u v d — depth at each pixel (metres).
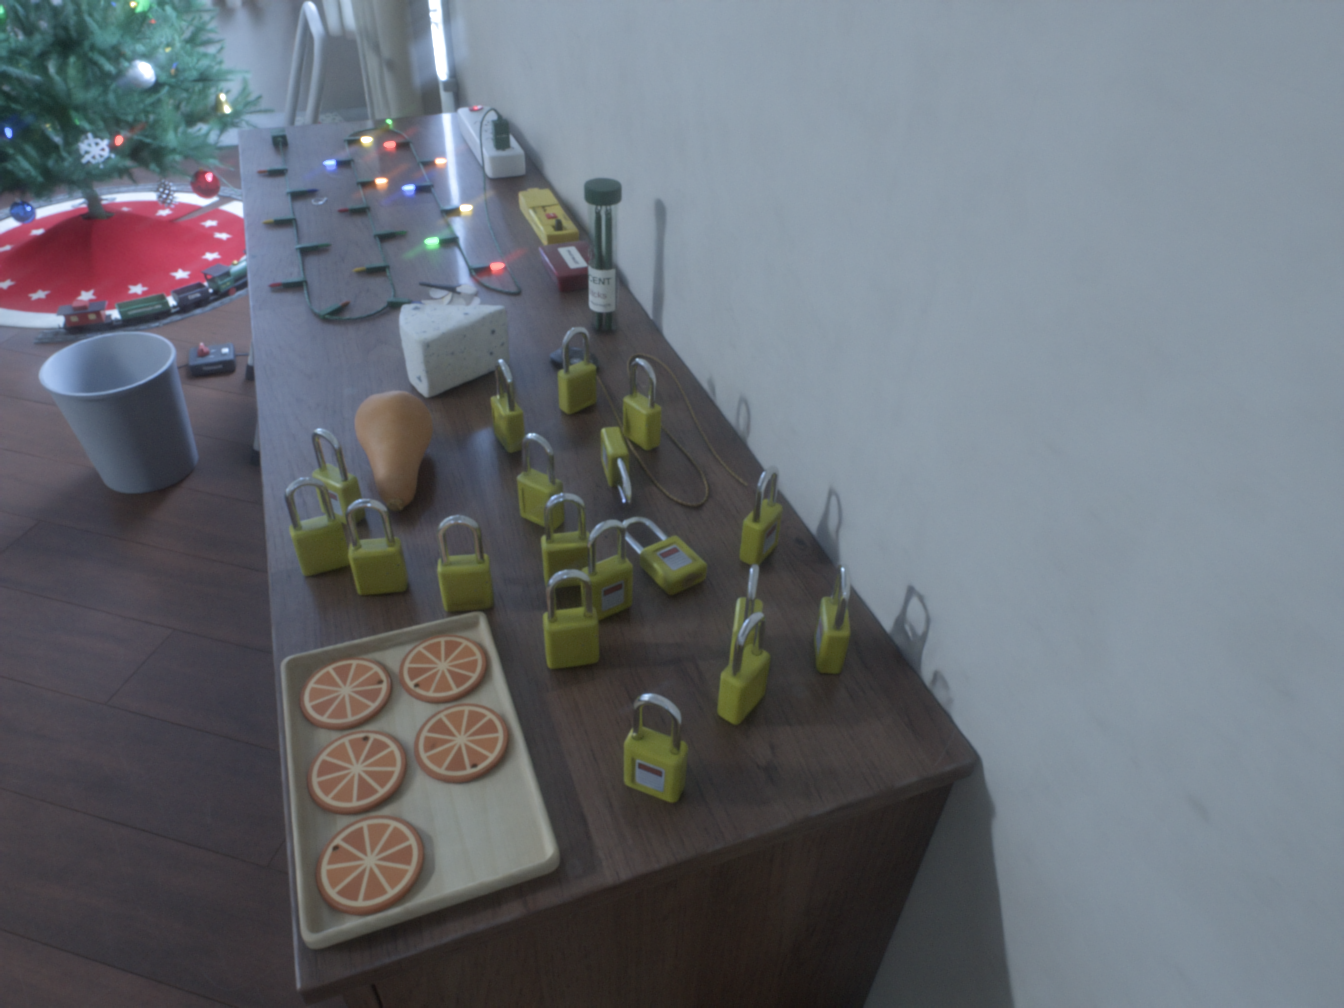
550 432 0.895
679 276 0.970
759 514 0.726
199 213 3.234
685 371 0.990
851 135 0.615
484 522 0.788
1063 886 0.565
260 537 1.943
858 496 0.706
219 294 2.713
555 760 0.606
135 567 1.861
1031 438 0.510
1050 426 0.494
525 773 0.591
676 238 0.956
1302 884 0.404
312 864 0.540
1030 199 0.474
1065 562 0.505
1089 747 0.517
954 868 0.685
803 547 0.777
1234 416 0.389
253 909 1.328
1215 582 0.415
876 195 0.602
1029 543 0.530
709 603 0.722
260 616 1.769
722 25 0.759
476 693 0.642
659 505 0.814
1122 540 0.462
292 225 1.252
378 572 0.703
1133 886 0.506
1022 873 0.603
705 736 0.625
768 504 0.748
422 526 0.782
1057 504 0.501
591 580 0.675
